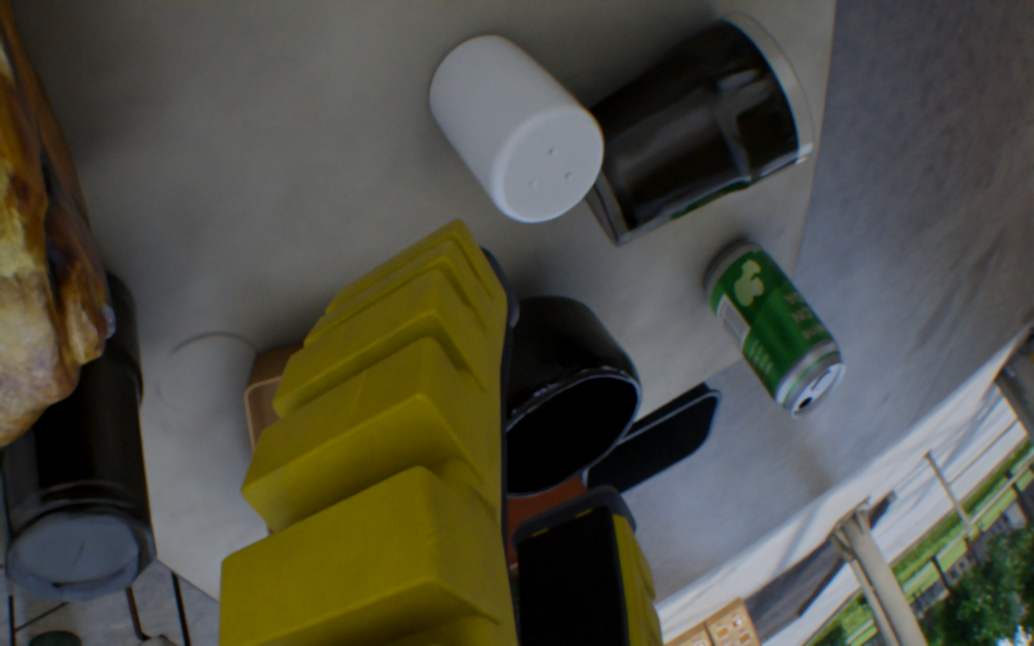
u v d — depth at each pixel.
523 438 0.493
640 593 0.115
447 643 0.057
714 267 0.487
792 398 0.439
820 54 0.357
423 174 0.354
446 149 0.346
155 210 0.316
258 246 0.355
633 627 0.107
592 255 0.445
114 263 0.329
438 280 0.079
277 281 0.377
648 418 1.435
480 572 0.059
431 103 0.317
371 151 0.333
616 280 0.473
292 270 0.374
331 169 0.334
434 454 0.067
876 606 4.822
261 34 0.268
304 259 0.372
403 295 0.081
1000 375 4.454
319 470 0.070
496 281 0.103
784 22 0.331
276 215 0.344
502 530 0.073
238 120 0.296
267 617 0.060
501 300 0.103
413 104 0.319
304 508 0.074
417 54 0.298
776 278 0.453
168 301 0.360
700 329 0.562
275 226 0.349
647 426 1.415
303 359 0.087
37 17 0.225
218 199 0.325
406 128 0.329
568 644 0.109
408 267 0.092
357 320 0.085
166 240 0.331
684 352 0.581
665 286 0.498
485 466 0.069
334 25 0.275
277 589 0.061
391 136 0.330
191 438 0.447
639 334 0.534
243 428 0.458
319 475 0.071
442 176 0.359
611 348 0.398
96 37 0.242
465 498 0.064
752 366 0.474
